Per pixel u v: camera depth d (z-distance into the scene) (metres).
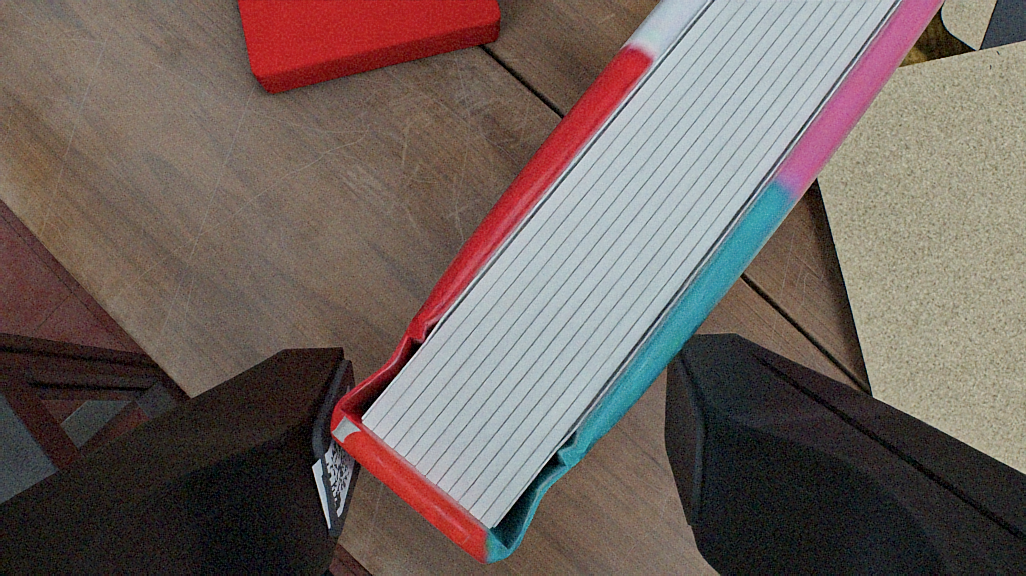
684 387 0.094
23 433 0.529
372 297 0.289
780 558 0.082
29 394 0.575
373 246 0.292
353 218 0.293
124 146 0.294
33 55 0.298
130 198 0.291
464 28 0.287
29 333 1.002
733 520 0.086
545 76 0.305
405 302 0.289
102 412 0.856
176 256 0.288
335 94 0.300
